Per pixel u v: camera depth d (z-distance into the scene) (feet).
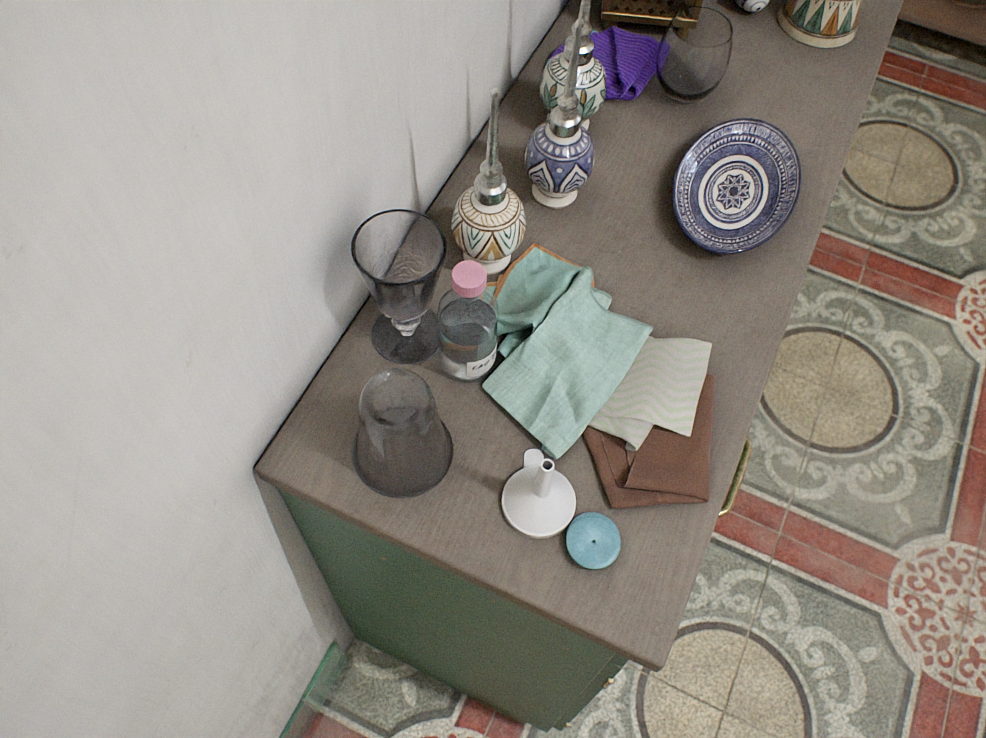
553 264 3.033
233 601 2.971
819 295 6.509
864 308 6.466
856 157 7.246
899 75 7.779
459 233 2.827
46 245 1.452
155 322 1.845
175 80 1.588
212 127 1.752
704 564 5.420
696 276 3.054
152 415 1.987
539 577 2.487
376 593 3.621
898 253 6.744
